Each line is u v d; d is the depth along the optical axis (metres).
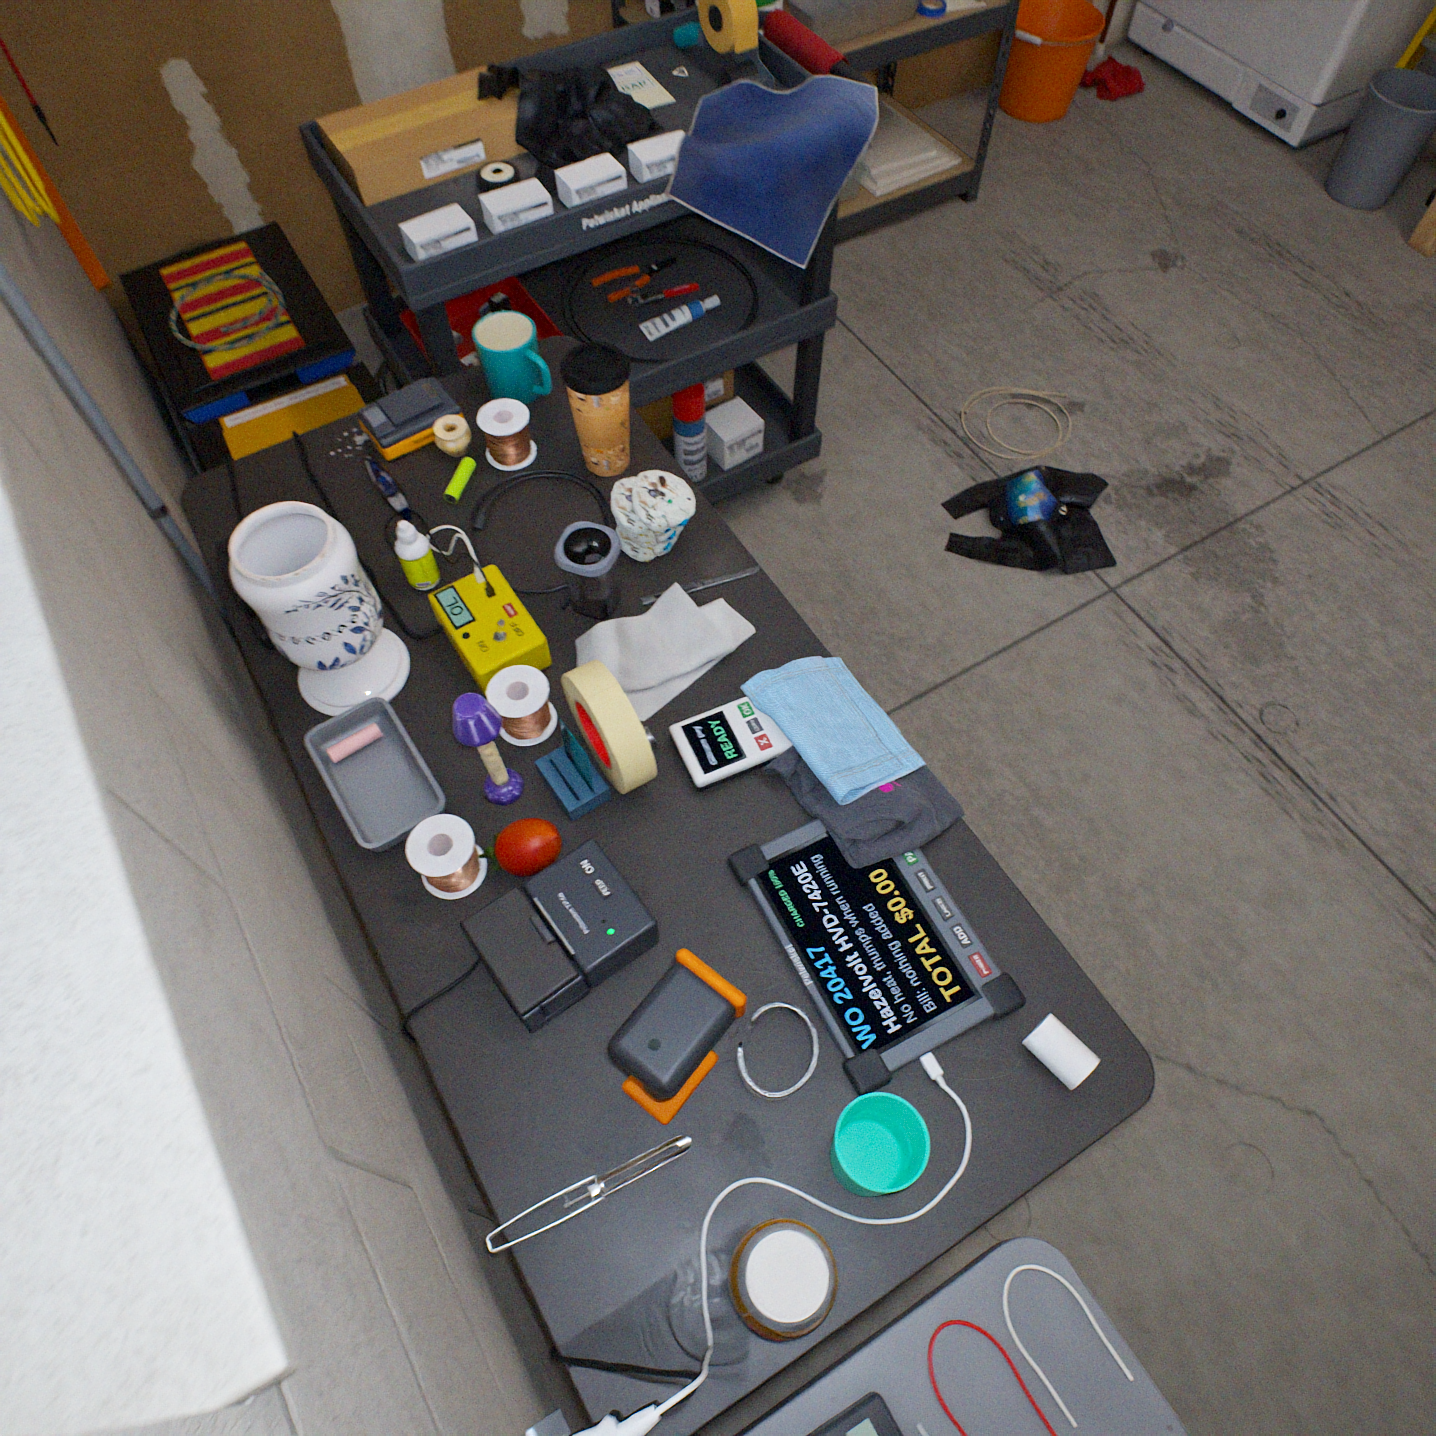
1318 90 2.818
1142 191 2.877
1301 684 2.017
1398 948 1.738
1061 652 2.056
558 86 1.530
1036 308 2.606
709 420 2.085
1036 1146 0.891
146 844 0.594
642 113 1.566
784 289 1.914
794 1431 0.783
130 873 0.470
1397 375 2.485
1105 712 1.983
